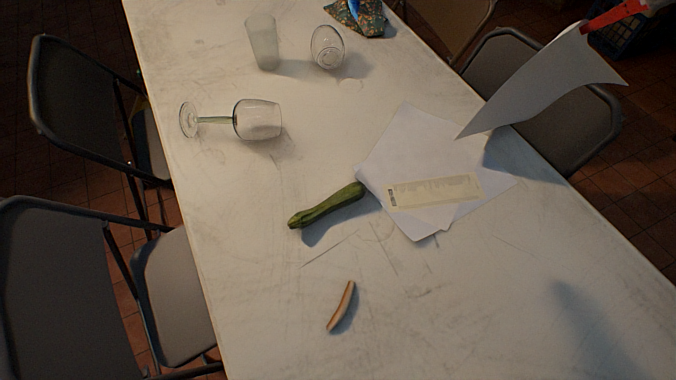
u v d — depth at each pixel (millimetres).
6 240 657
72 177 1650
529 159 763
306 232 672
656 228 1482
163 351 835
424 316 586
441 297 602
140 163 1141
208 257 645
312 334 572
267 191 723
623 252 644
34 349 573
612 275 621
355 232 671
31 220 722
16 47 2197
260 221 685
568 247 651
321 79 910
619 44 2090
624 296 601
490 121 749
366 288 612
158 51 979
